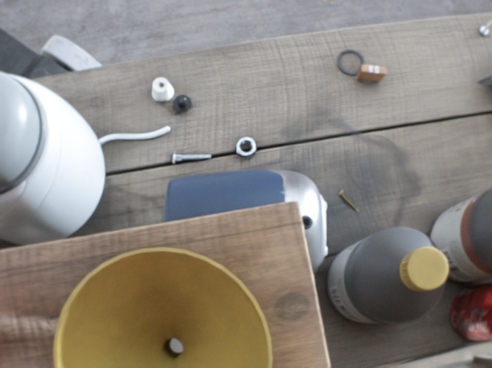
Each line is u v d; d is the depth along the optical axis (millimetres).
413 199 740
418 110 761
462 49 779
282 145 755
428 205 739
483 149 755
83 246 387
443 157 751
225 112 750
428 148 752
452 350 1275
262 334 332
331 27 1680
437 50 777
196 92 753
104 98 747
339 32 775
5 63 1449
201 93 753
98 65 1448
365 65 732
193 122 746
